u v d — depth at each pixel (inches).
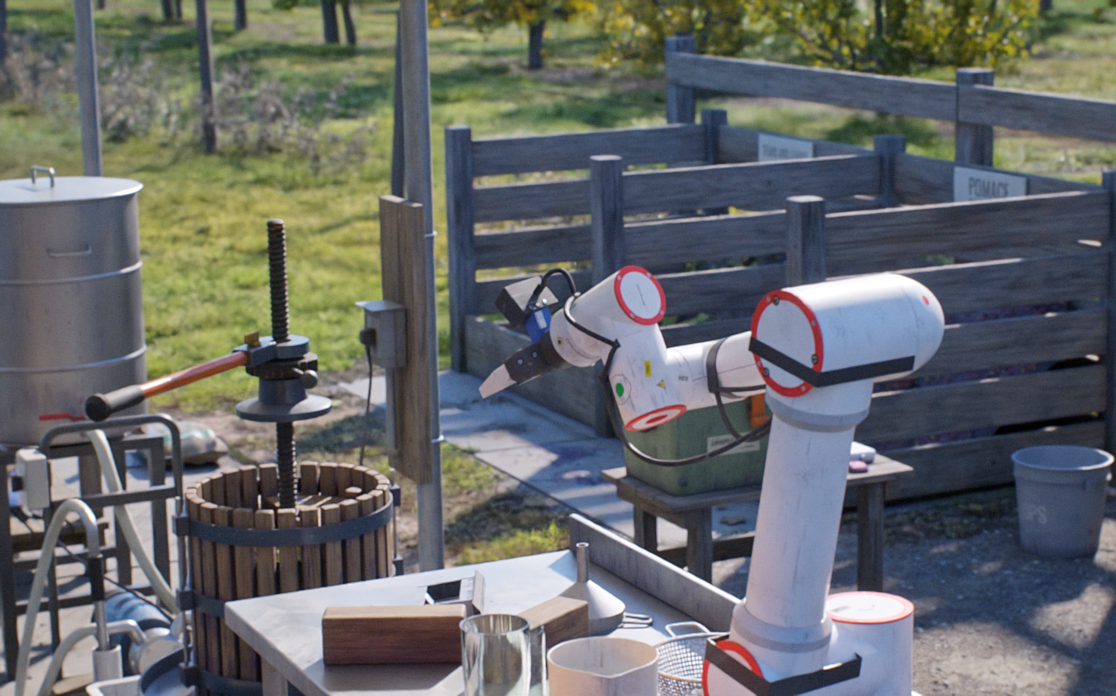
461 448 324.38
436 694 124.48
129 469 317.28
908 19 726.58
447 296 447.27
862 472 240.13
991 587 255.94
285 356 161.72
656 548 244.01
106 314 231.02
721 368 112.93
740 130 382.58
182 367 384.84
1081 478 264.30
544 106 796.48
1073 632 240.01
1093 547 267.98
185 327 416.04
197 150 681.60
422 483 206.84
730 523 283.12
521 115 769.00
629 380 112.55
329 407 163.69
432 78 941.19
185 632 163.64
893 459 287.76
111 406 144.52
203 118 684.90
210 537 160.16
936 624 243.56
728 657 104.88
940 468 291.06
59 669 207.13
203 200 587.16
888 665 107.31
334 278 456.45
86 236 228.37
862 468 240.00
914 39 746.65
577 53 1075.97
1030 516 267.79
